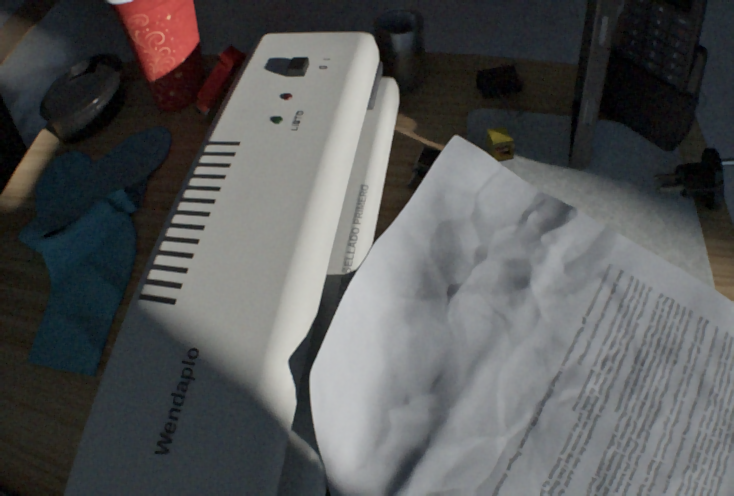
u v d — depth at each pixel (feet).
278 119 0.983
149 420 0.647
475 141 1.220
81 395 0.909
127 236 1.135
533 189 1.117
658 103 1.153
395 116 1.243
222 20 6.597
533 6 6.244
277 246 0.808
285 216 0.843
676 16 1.043
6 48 7.420
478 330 0.928
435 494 0.769
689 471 0.733
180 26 1.252
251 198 0.872
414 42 1.274
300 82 1.055
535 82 1.366
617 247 1.013
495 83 1.321
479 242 1.045
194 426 0.642
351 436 0.831
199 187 0.898
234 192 0.884
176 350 0.710
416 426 0.846
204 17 6.724
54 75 6.438
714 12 6.261
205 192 0.890
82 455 0.619
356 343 0.895
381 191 1.109
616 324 0.912
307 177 0.891
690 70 1.090
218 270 0.789
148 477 0.600
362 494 0.787
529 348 0.901
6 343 0.986
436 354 0.917
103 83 1.358
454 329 0.938
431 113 1.310
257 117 0.999
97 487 0.589
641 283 0.958
